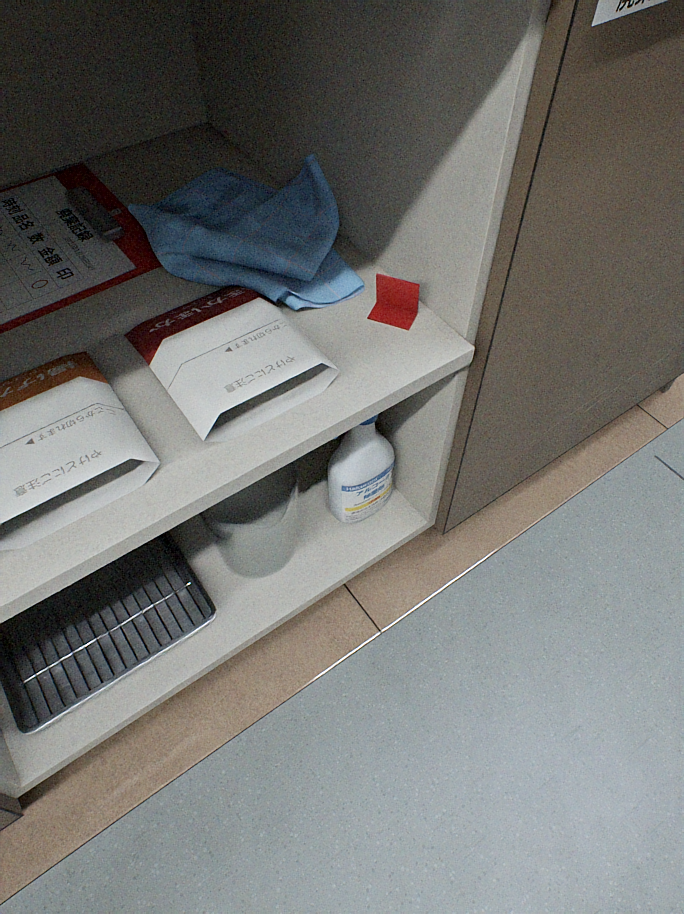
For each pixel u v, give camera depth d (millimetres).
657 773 732
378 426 801
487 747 747
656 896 662
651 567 891
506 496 961
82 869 670
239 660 807
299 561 781
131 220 657
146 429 494
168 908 651
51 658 703
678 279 718
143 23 680
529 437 772
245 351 498
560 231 496
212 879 666
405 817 702
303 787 719
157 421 499
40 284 592
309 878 668
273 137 674
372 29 472
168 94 744
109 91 704
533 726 762
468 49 407
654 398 1084
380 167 544
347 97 536
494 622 840
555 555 901
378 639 825
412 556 898
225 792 715
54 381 477
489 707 774
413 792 718
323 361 500
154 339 513
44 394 469
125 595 749
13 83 646
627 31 387
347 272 593
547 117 395
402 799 713
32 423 452
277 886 663
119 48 682
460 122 443
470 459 704
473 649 818
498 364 588
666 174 537
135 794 713
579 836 693
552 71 377
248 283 557
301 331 540
